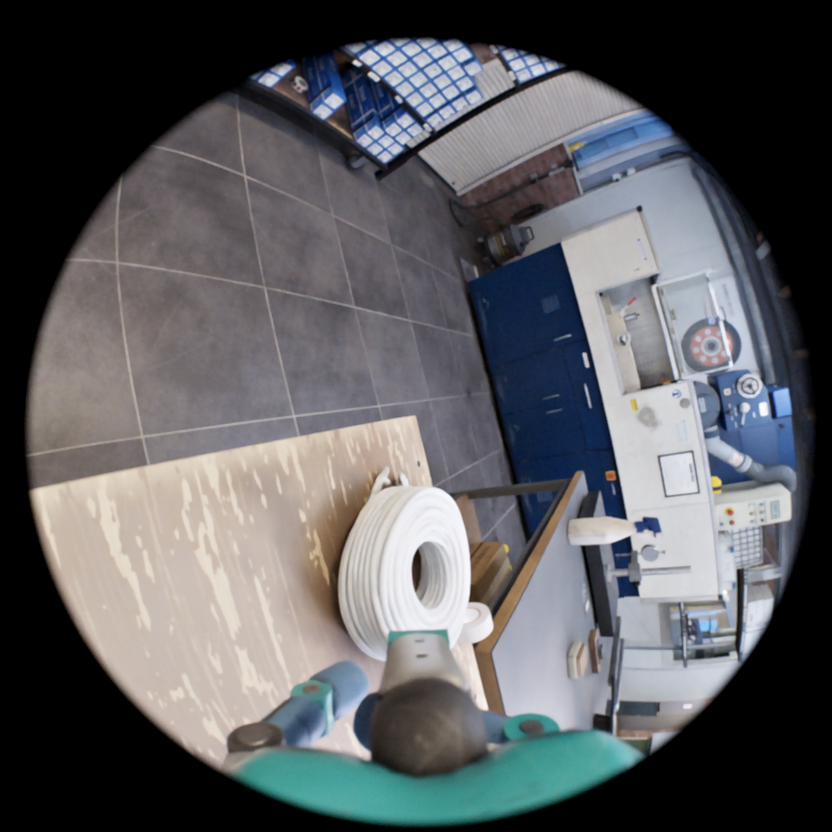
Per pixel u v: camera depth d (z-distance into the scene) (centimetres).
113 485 17.8
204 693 19.0
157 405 86.7
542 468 281.6
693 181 306.7
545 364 268.7
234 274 113.4
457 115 237.7
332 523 30.8
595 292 238.9
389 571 27.4
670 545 235.1
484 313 288.2
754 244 265.2
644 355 269.1
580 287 243.8
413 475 42.7
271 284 126.3
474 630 38.7
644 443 236.8
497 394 292.6
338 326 153.4
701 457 218.2
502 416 296.8
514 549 275.4
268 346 120.6
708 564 222.2
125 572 17.3
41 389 63.1
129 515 18.2
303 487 29.0
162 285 92.0
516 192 342.7
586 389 251.8
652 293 258.6
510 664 53.0
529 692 57.4
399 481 38.5
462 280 297.2
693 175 304.5
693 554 227.2
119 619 16.3
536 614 66.7
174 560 19.7
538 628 66.3
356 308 166.7
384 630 26.3
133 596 17.3
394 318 193.5
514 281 271.3
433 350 225.5
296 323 133.4
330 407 140.0
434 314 237.3
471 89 141.3
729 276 310.2
